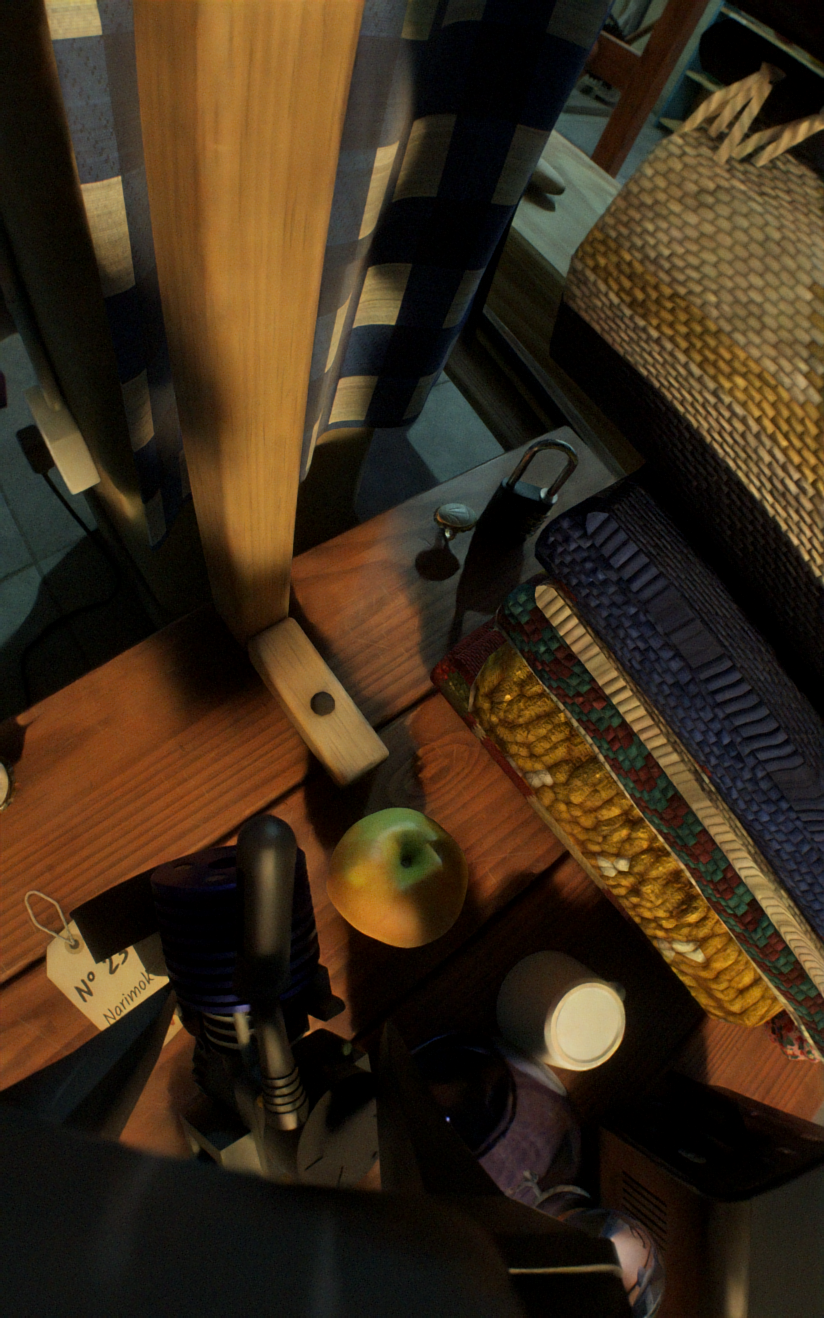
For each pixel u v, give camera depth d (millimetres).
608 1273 65
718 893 172
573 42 201
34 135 181
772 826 143
